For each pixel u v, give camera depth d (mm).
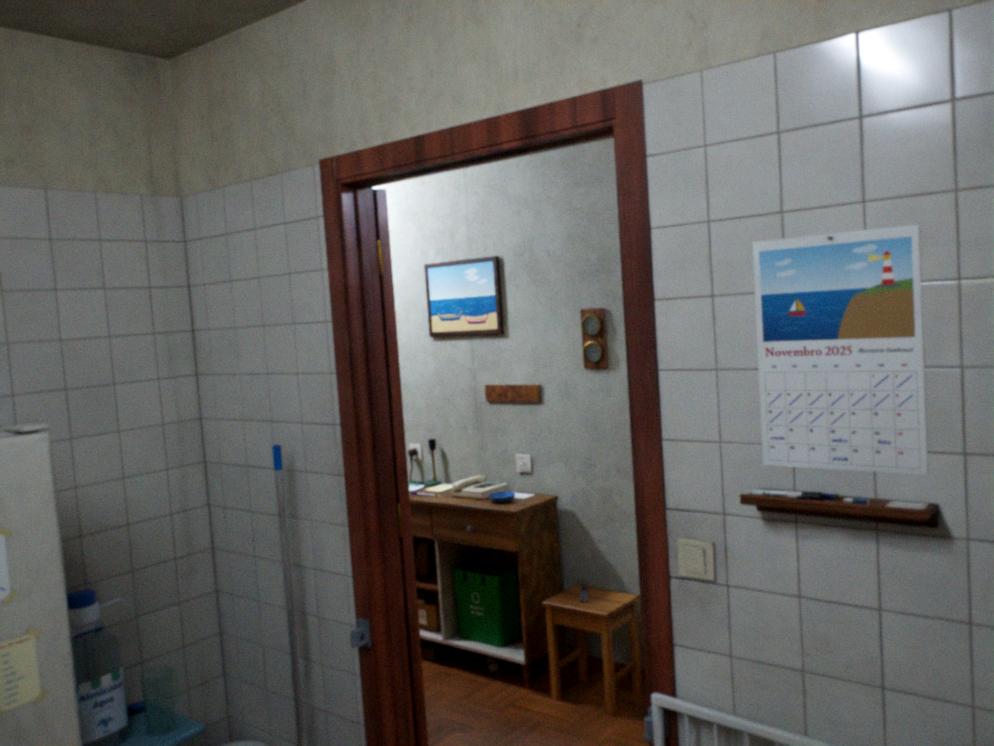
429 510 3989
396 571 2565
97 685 2416
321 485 2591
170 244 2880
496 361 4091
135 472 2776
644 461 1885
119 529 2733
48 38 2581
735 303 1728
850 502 1550
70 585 2613
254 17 2537
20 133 2516
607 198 3633
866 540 1612
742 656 1790
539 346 3926
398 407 2580
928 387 1521
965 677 1527
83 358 2651
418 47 2188
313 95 2450
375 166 2314
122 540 2741
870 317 1568
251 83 2619
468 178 4092
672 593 1879
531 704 3625
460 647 3973
